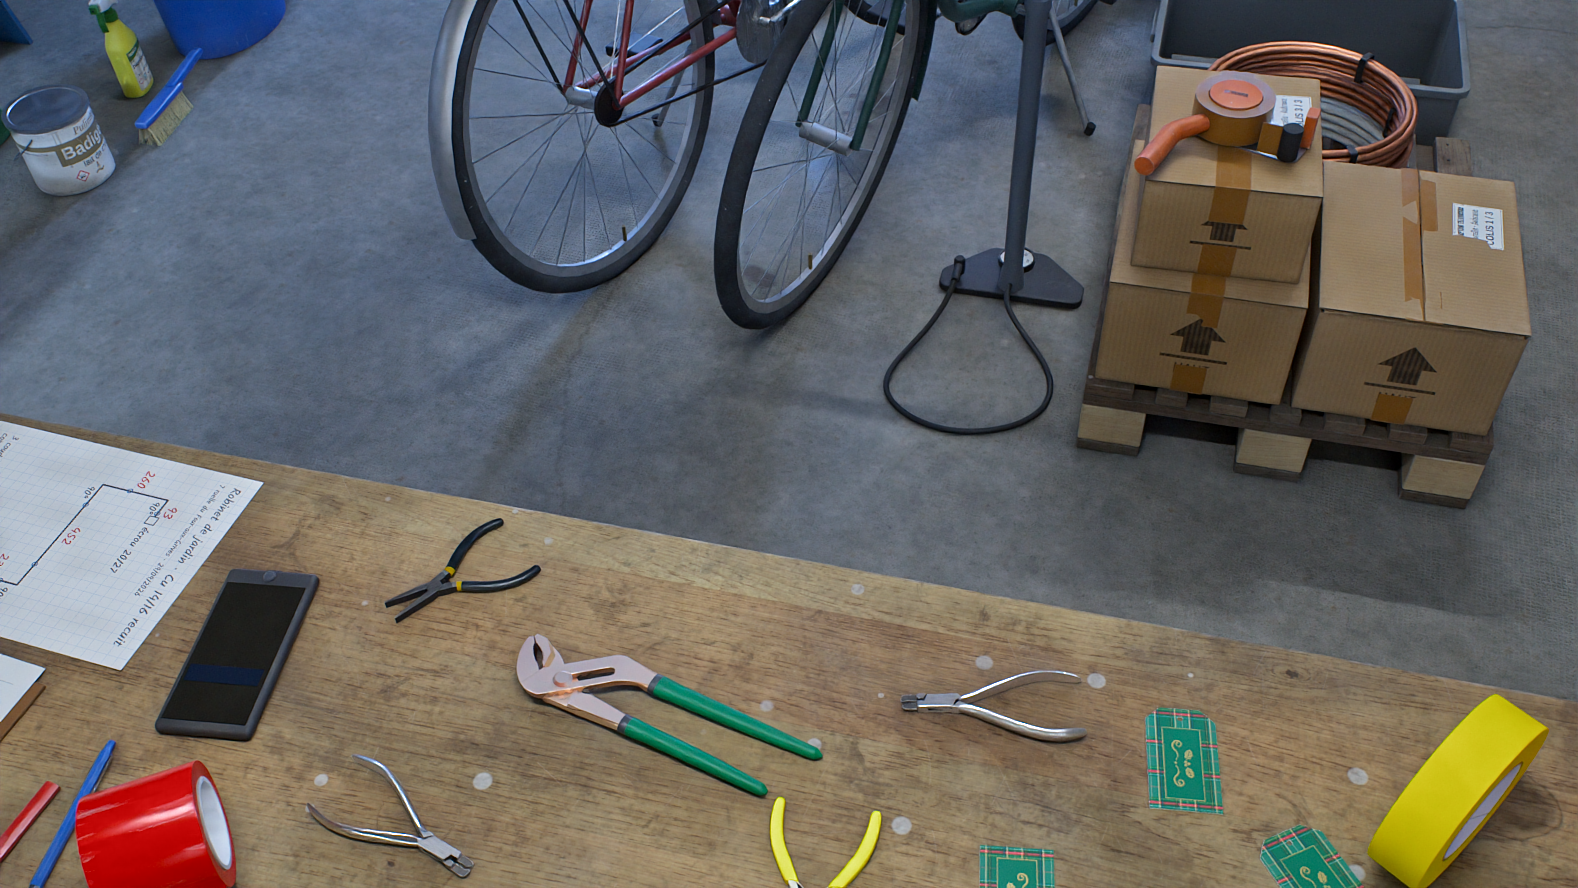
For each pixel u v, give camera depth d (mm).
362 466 2410
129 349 2638
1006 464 2350
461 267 2759
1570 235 2682
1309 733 1064
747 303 2390
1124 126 2980
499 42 3313
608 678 1106
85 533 1252
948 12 2586
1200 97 2073
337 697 1124
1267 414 2232
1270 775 1042
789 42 2080
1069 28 3205
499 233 2425
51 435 1336
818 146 2979
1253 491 2288
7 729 1113
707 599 1174
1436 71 2962
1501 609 2112
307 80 3238
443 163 2269
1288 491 2285
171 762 1090
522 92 3166
